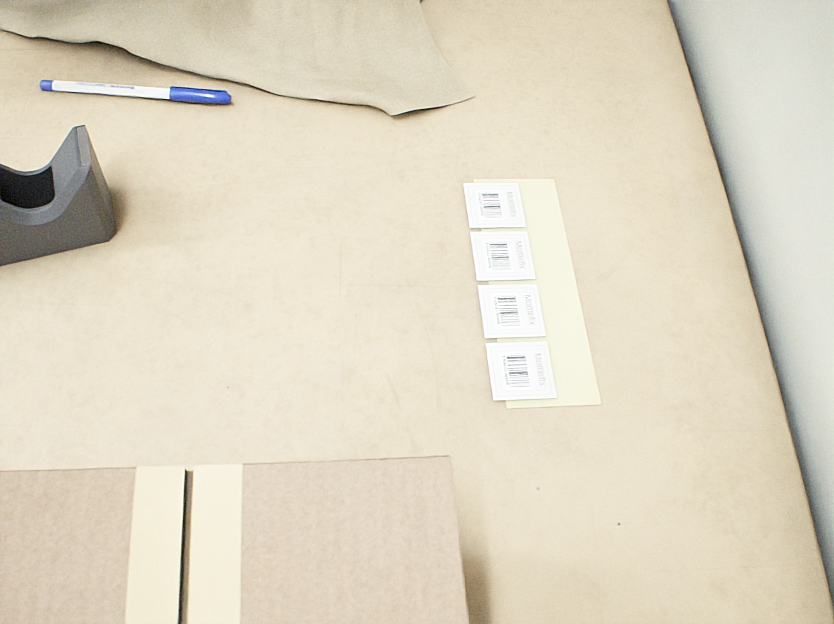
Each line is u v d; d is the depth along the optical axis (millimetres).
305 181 590
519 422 506
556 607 450
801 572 470
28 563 315
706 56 679
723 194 617
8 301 520
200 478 340
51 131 597
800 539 481
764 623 453
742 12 611
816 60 509
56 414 484
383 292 547
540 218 589
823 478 498
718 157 657
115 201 568
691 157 634
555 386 520
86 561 318
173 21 617
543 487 486
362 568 327
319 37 655
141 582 316
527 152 622
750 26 599
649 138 641
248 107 623
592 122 644
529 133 632
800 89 530
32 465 466
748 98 604
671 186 616
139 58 642
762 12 580
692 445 507
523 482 486
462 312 544
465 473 486
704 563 469
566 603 452
